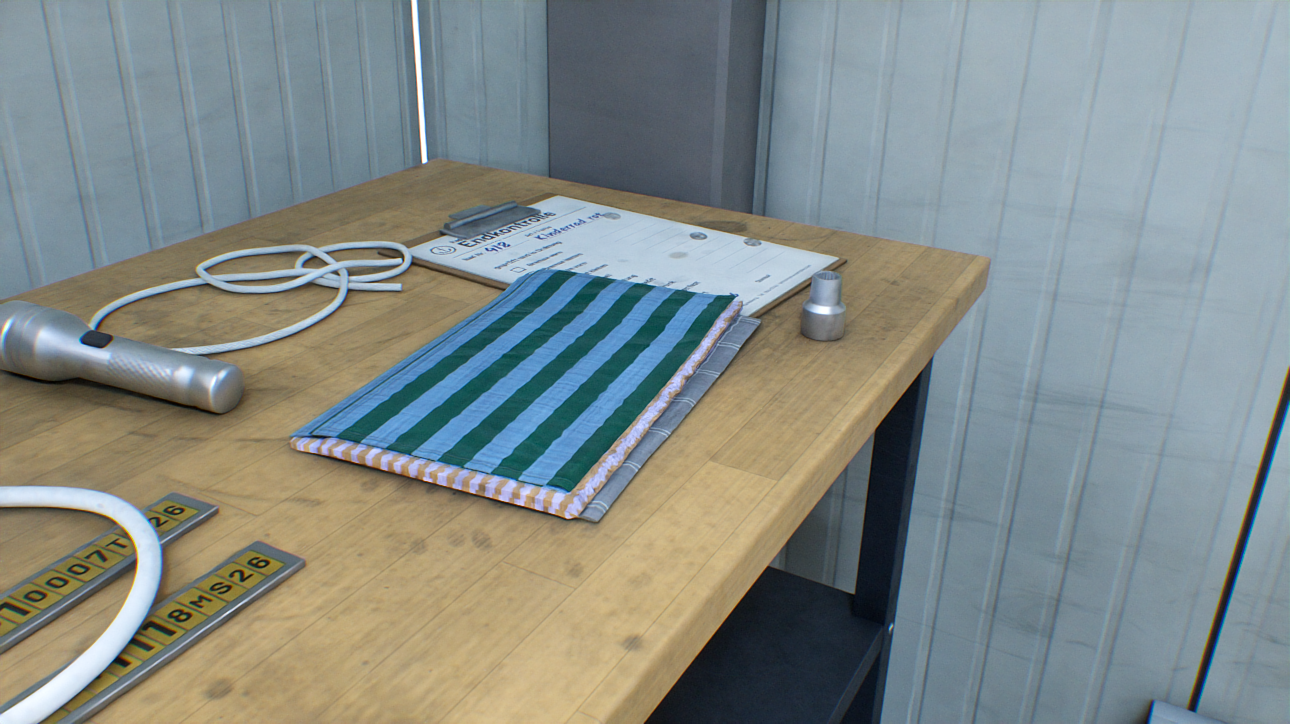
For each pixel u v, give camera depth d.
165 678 0.435
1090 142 1.002
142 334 0.740
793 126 1.137
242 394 0.663
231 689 0.431
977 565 1.216
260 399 0.657
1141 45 0.954
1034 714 1.249
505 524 0.541
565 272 0.824
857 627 1.040
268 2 1.128
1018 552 1.186
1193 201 0.978
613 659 0.452
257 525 0.535
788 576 1.111
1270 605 1.073
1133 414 1.072
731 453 0.612
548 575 0.504
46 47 0.933
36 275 0.973
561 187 1.094
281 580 0.493
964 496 1.193
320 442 0.600
